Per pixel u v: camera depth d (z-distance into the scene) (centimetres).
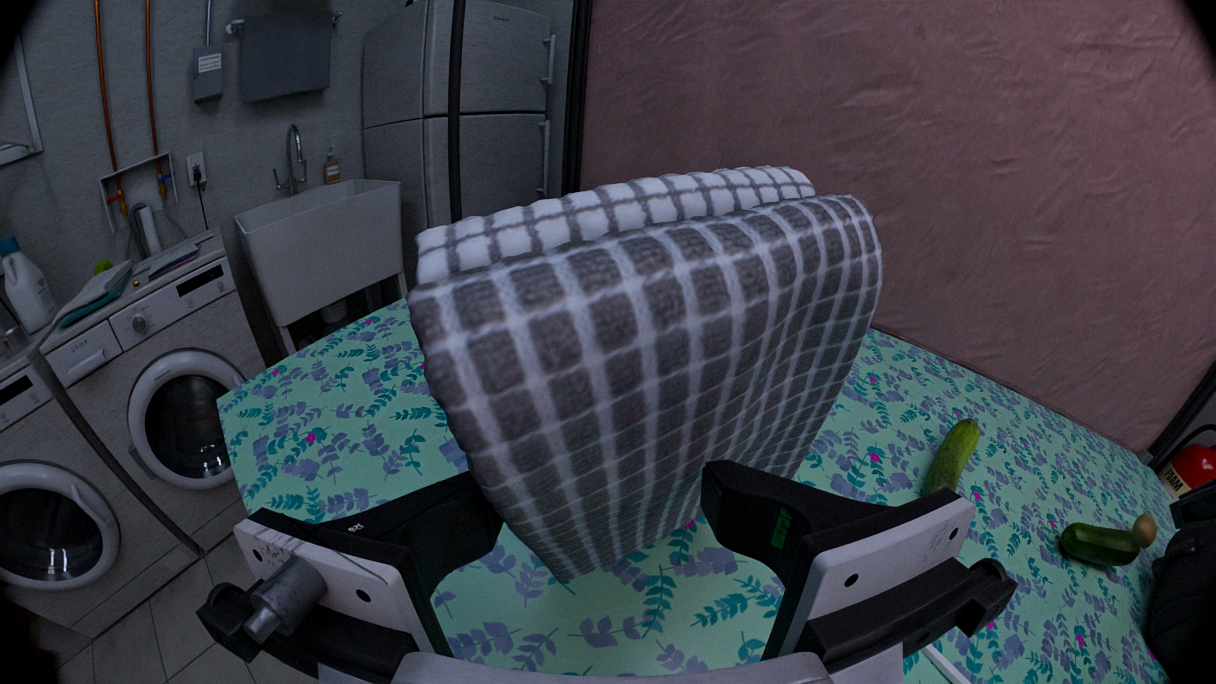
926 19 29.0
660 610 20.3
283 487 22.8
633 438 8.9
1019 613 12.1
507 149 136.1
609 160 72.9
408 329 46.6
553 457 7.8
